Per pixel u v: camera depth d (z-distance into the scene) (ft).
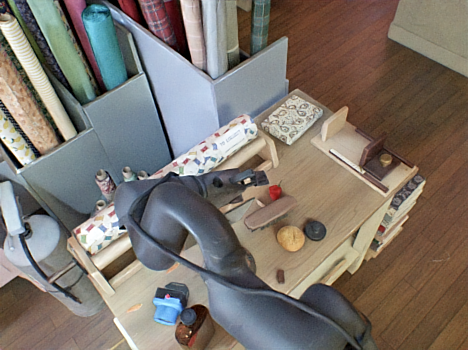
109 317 6.047
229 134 3.734
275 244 3.717
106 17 4.398
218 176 2.399
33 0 4.269
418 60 8.947
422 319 5.724
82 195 5.873
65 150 5.169
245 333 1.685
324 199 3.965
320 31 9.810
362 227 5.145
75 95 5.413
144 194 2.026
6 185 4.526
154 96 5.781
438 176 7.119
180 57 4.391
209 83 4.141
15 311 6.201
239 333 1.704
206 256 1.740
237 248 1.832
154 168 6.631
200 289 3.514
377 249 5.985
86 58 5.834
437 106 8.100
